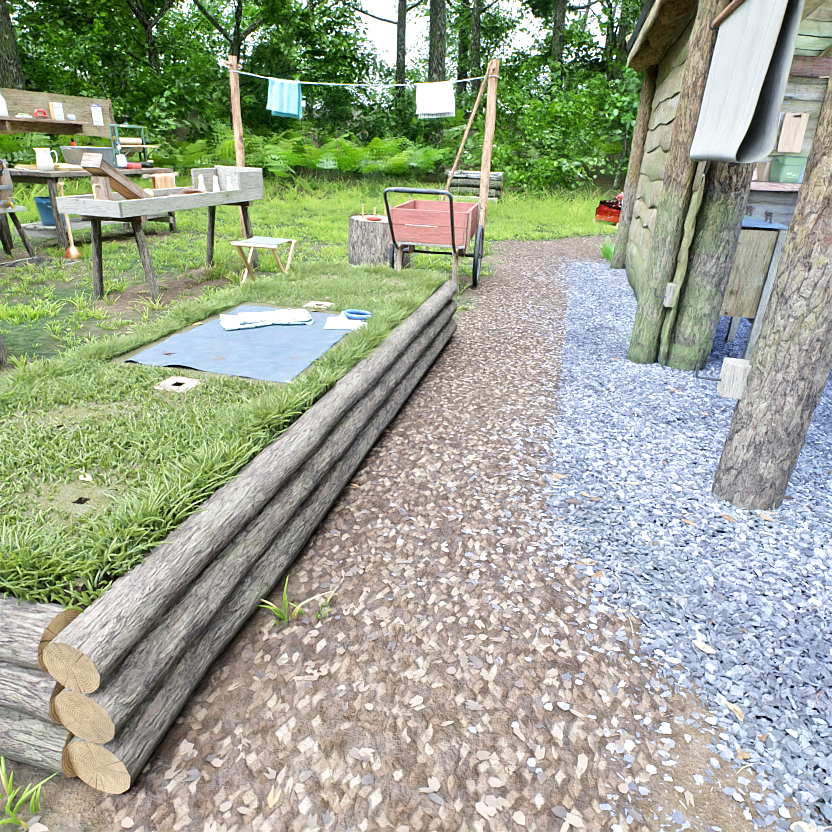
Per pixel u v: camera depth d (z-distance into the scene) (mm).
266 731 1168
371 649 1369
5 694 992
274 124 19861
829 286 1693
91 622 950
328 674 1300
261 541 1404
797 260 1719
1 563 988
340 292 3006
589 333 3889
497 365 3230
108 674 947
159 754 1116
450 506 1933
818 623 1508
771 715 1255
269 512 1466
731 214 2948
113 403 1691
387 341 2406
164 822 1006
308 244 6730
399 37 22698
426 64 36567
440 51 17987
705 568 1713
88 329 3519
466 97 25440
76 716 978
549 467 2204
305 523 1651
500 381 3008
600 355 3480
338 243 6980
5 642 944
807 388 1817
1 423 1546
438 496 1985
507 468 2182
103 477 1324
